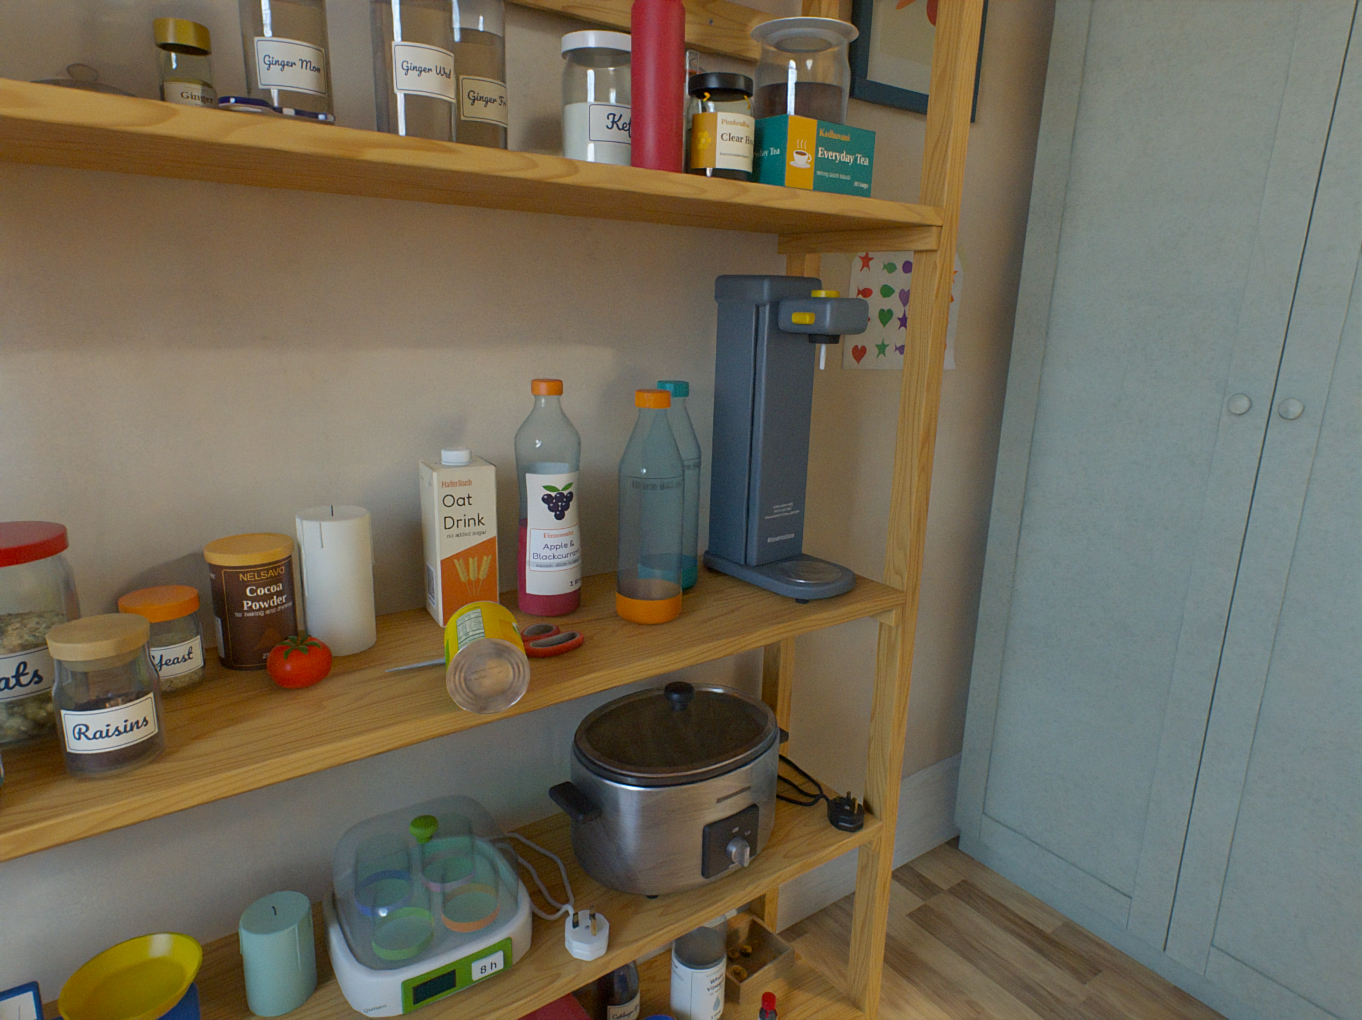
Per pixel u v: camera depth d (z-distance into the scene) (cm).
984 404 170.9
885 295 147.1
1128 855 157.4
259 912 91.1
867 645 165.6
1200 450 139.0
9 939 90.8
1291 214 124.8
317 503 99.2
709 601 111.3
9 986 91.8
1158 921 153.7
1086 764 161.9
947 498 170.5
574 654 93.8
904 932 166.2
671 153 84.8
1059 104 150.1
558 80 105.2
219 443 92.0
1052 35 149.8
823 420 145.1
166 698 81.4
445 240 101.3
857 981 135.6
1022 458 163.9
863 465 153.6
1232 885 143.5
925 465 114.5
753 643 102.0
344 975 89.9
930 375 111.0
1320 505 126.8
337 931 93.5
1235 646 137.7
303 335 94.5
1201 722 143.3
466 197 89.4
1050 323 157.0
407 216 98.2
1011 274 166.8
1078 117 148.5
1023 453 163.6
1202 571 140.3
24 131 58.5
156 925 99.1
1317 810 132.1
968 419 168.9
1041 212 155.0
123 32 80.1
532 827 122.5
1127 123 142.2
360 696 82.8
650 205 91.2
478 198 90.0
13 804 64.7
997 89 152.8
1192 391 138.9
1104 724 158.0
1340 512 125.0
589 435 118.7
